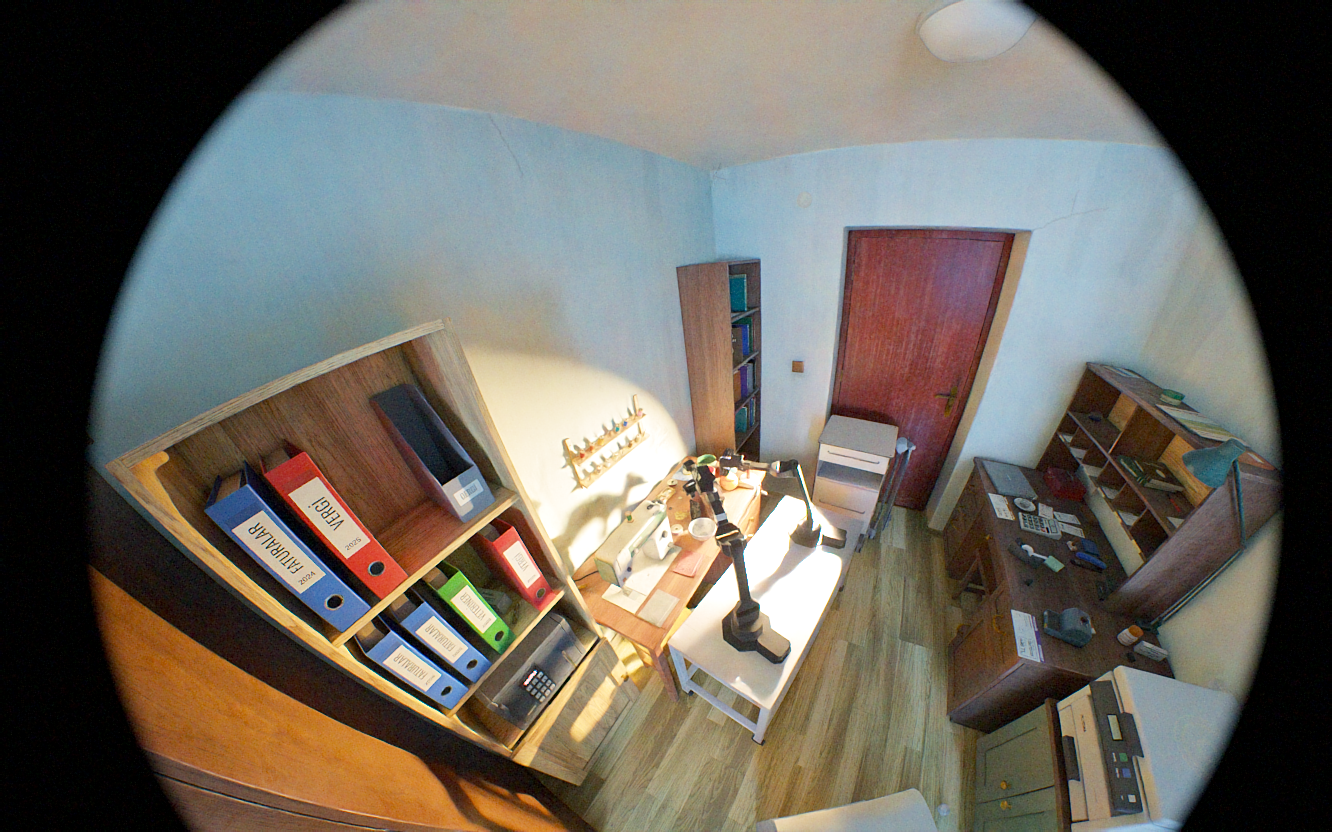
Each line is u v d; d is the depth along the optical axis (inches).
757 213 66.01
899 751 50.24
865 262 68.95
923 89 26.99
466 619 28.66
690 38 20.04
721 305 63.56
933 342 71.29
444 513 29.96
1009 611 42.55
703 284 62.59
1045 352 52.26
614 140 40.87
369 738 21.41
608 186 43.35
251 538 13.83
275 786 9.91
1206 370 28.30
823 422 89.75
